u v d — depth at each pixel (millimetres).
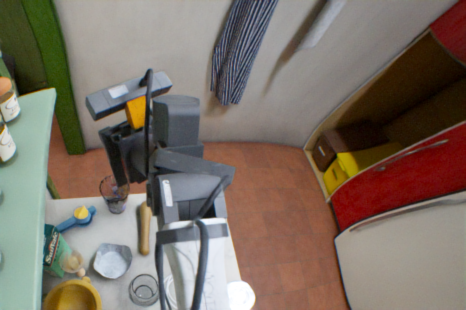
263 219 1816
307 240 1761
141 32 1118
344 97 1609
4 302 310
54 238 634
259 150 2048
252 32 1088
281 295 1620
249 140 2064
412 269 1282
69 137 1830
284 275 1668
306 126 1791
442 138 1314
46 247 598
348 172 1613
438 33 1429
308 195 1904
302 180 1956
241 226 1795
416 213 1261
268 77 1385
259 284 1647
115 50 1226
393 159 1349
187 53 1259
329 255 1721
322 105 1614
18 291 315
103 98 324
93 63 1315
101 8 1037
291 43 1263
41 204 363
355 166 1633
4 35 1802
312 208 1861
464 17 1402
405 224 1280
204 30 1133
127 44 1185
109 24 1077
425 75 1661
